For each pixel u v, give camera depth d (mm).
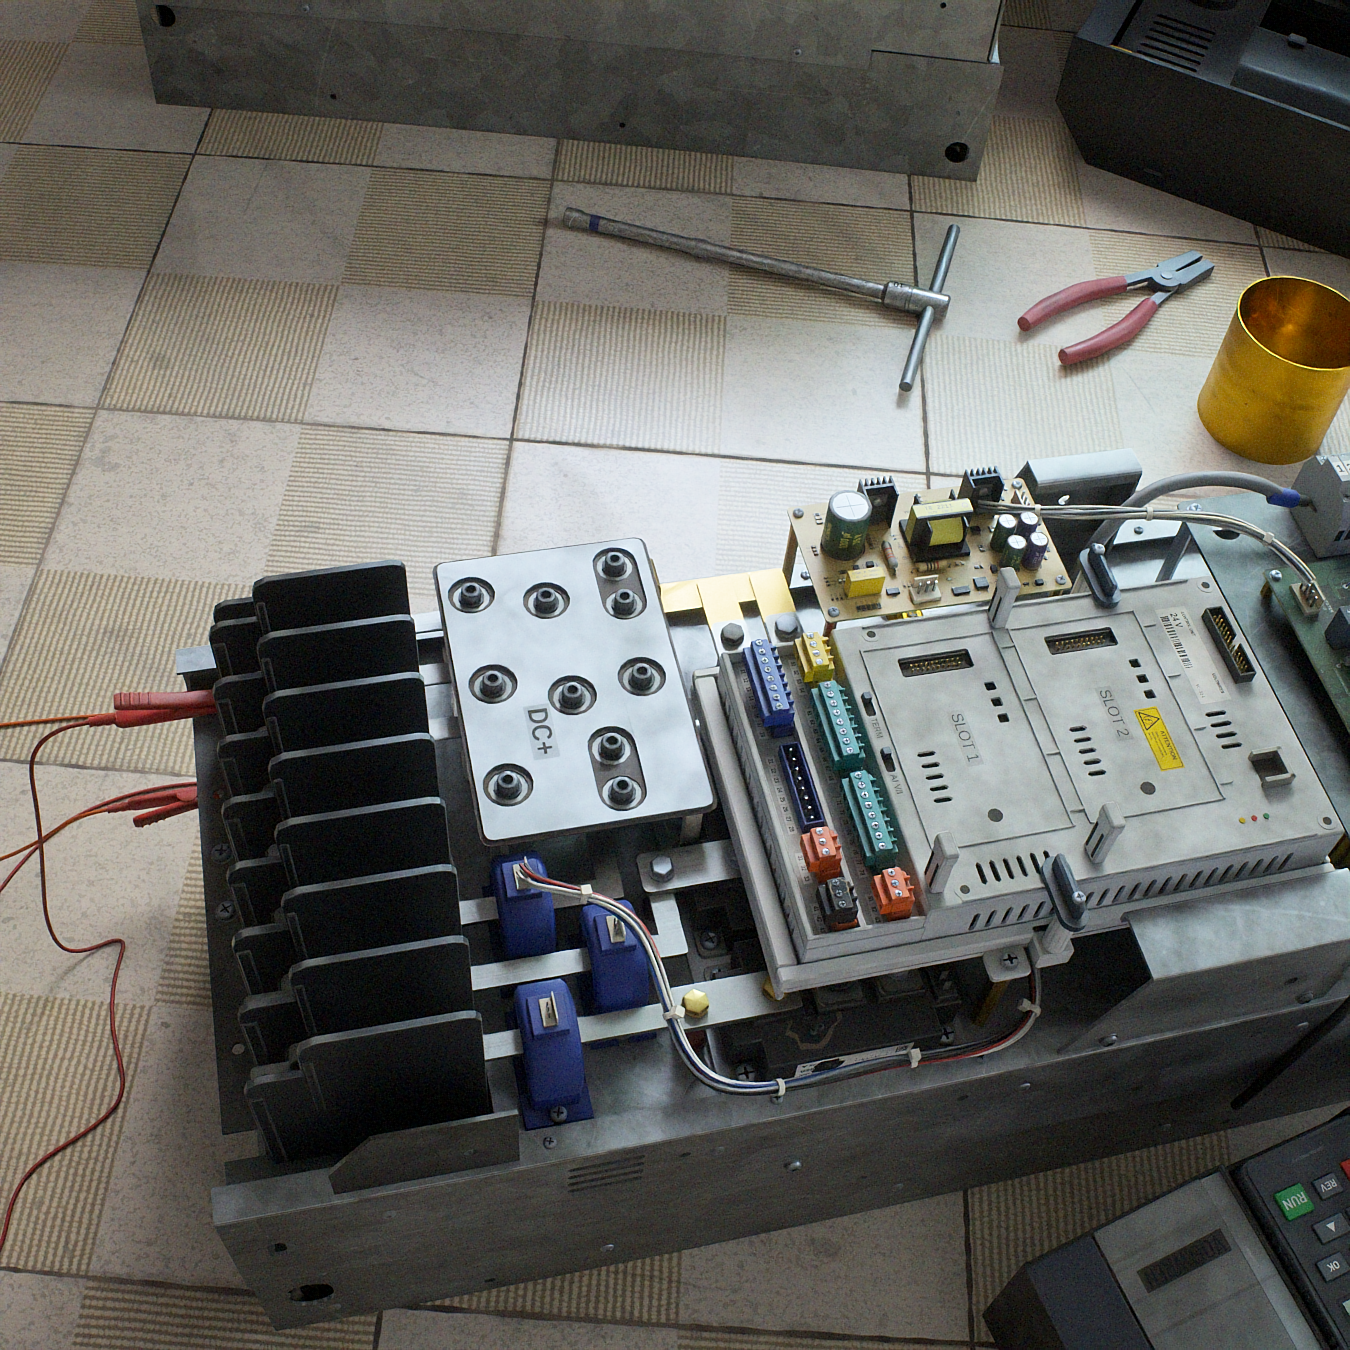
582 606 795
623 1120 695
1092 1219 869
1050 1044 728
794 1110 702
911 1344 824
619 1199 740
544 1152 684
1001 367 1263
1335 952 705
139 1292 814
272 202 1326
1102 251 1357
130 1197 842
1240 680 752
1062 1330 744
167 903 945
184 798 920
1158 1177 885
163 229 1298
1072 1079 749
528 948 712
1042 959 694
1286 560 798
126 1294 813
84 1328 801
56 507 1118
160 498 1129
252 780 744
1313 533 838
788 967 682
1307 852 717
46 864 955
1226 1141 899
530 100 1370
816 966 683
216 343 1223
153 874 956
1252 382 1175
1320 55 1371
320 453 1163
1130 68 1343
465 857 777
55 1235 827
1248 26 1439
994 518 838
